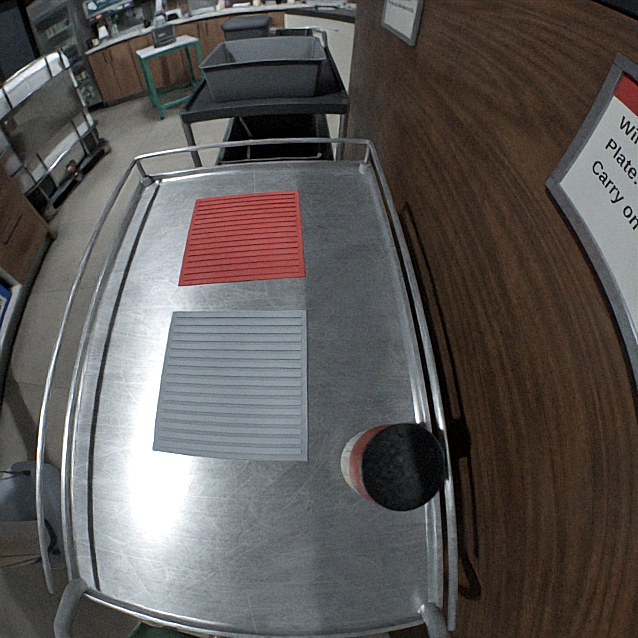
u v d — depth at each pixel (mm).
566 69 164
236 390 349
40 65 950
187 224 478
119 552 245
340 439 330
